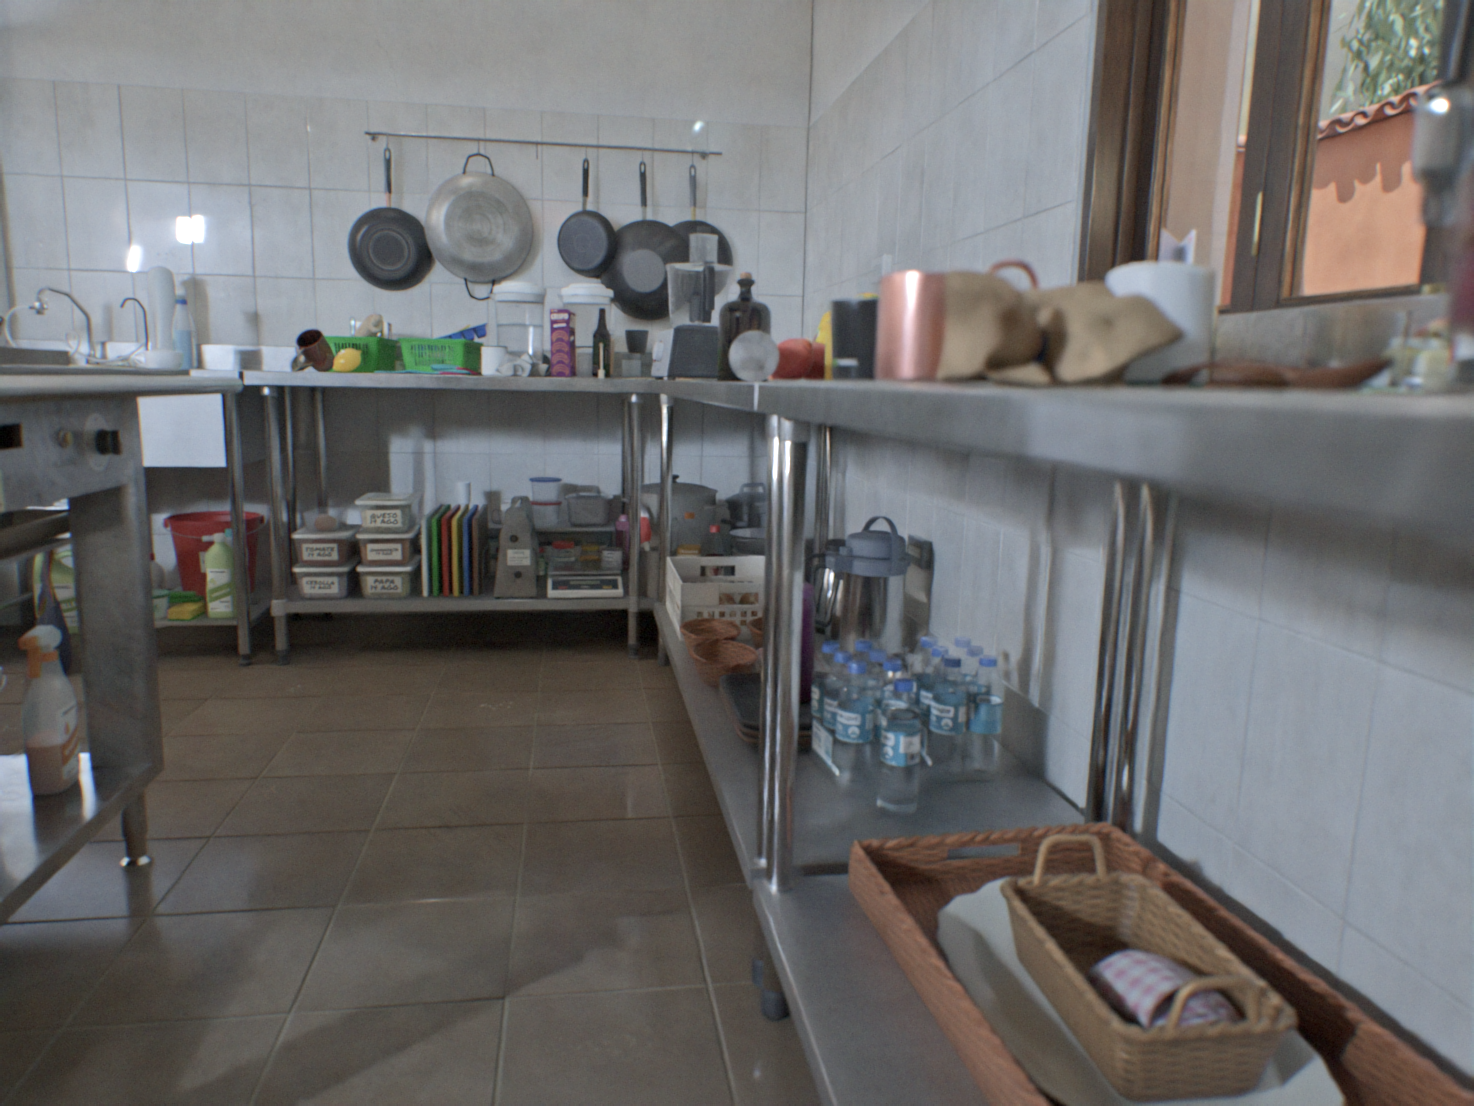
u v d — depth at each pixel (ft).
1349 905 3.788
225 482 12.071
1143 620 4.711
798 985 3.925
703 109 12.201
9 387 3.548
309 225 11.744
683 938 5.451
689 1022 4.740
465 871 6.130
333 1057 4.439
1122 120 5.683
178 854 6.264
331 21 11.440
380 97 11.645
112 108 11.244
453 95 11.758
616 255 12.033
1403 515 0.978
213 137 11.443
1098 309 2.303
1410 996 3.515
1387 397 1.005
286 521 12.251
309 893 5.828
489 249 11.702
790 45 12.231
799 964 4.067
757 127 12.318
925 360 2.699
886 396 2.589
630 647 10.859
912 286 2.684
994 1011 3.673
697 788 7.459
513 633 11.841
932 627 8.179
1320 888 3.935
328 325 11.955
